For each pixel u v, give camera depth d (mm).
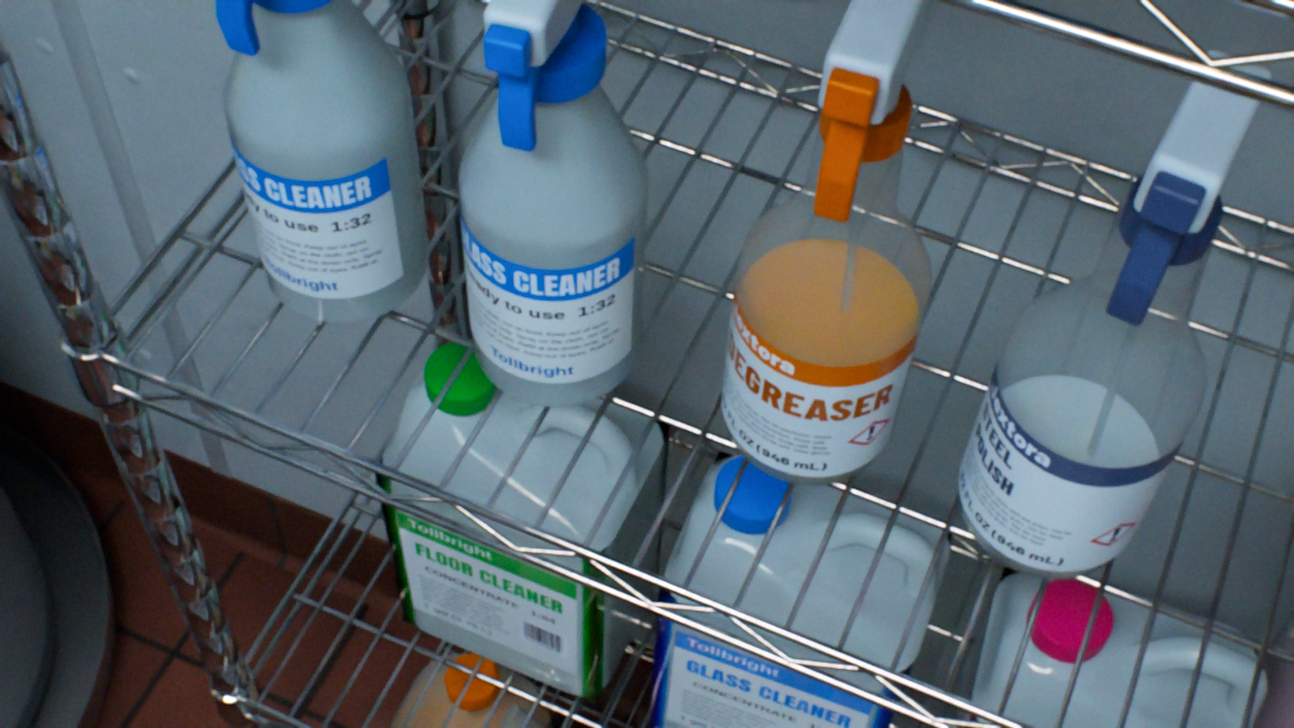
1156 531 1158
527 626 1081
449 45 1075
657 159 1075
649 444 1011
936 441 1184
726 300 1159
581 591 1014
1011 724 711
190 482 1792
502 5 596
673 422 801
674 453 1343
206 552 1833
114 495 1871
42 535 1833
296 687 1743
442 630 1146
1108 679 903
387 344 1400
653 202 1111
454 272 1233
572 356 761
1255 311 960
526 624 1079
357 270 787
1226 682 891
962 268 1035
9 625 1609
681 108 1029
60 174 1409
